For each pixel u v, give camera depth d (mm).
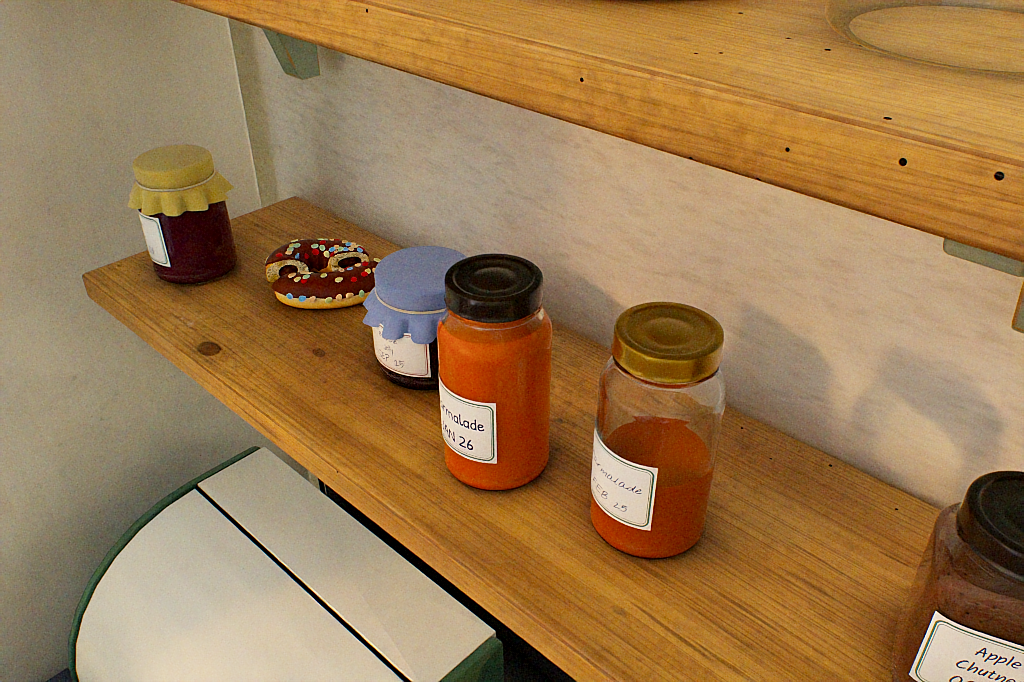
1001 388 474
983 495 378
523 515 522
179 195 706
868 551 497
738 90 250
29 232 762
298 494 894
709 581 479
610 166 602
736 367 598
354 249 755
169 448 963
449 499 534
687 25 309
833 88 249
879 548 499
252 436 1047
